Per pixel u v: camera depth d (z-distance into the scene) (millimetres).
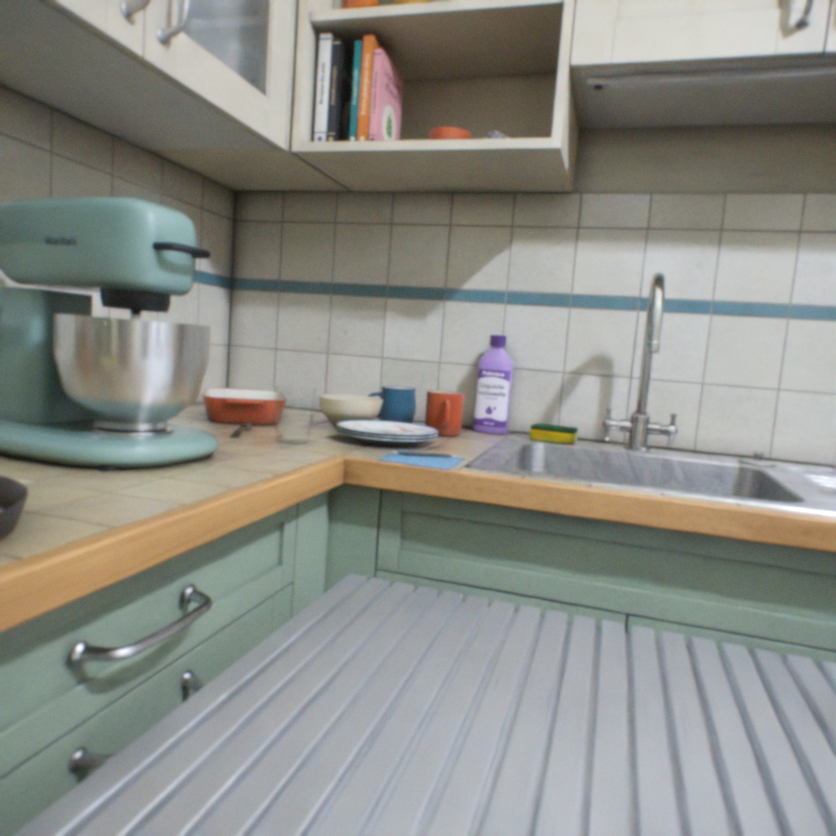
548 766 556
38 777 568
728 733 628
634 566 981
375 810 502
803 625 914
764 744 614
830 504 961
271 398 1580
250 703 617
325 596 888
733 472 1302
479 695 685
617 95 1294
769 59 1107
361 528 1096
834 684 751
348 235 1670
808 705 719
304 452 1080
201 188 1614
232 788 511
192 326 888
